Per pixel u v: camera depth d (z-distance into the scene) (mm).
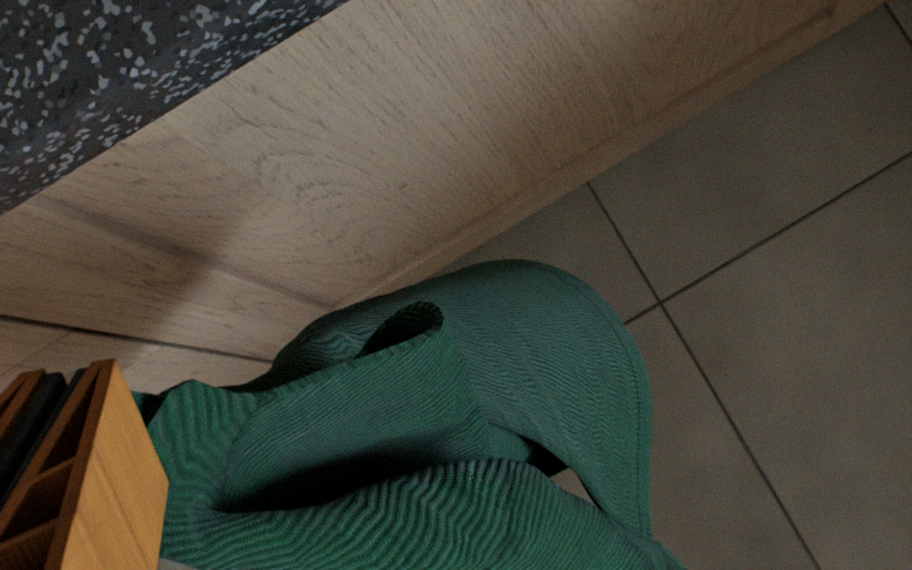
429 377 220
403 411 225
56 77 386
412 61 643
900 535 1208
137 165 575
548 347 440
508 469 233
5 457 134
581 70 823
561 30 725
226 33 386
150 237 673
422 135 768
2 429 138
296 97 603
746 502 1229
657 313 1258
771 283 1247
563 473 1254
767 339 1242
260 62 545
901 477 1213
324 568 187
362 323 313
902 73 1252
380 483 209
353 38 575
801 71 1265
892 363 1225
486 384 346
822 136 1256
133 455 143
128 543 134
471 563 214
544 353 430
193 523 165
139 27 384
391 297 388
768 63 1079
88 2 387
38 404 142
